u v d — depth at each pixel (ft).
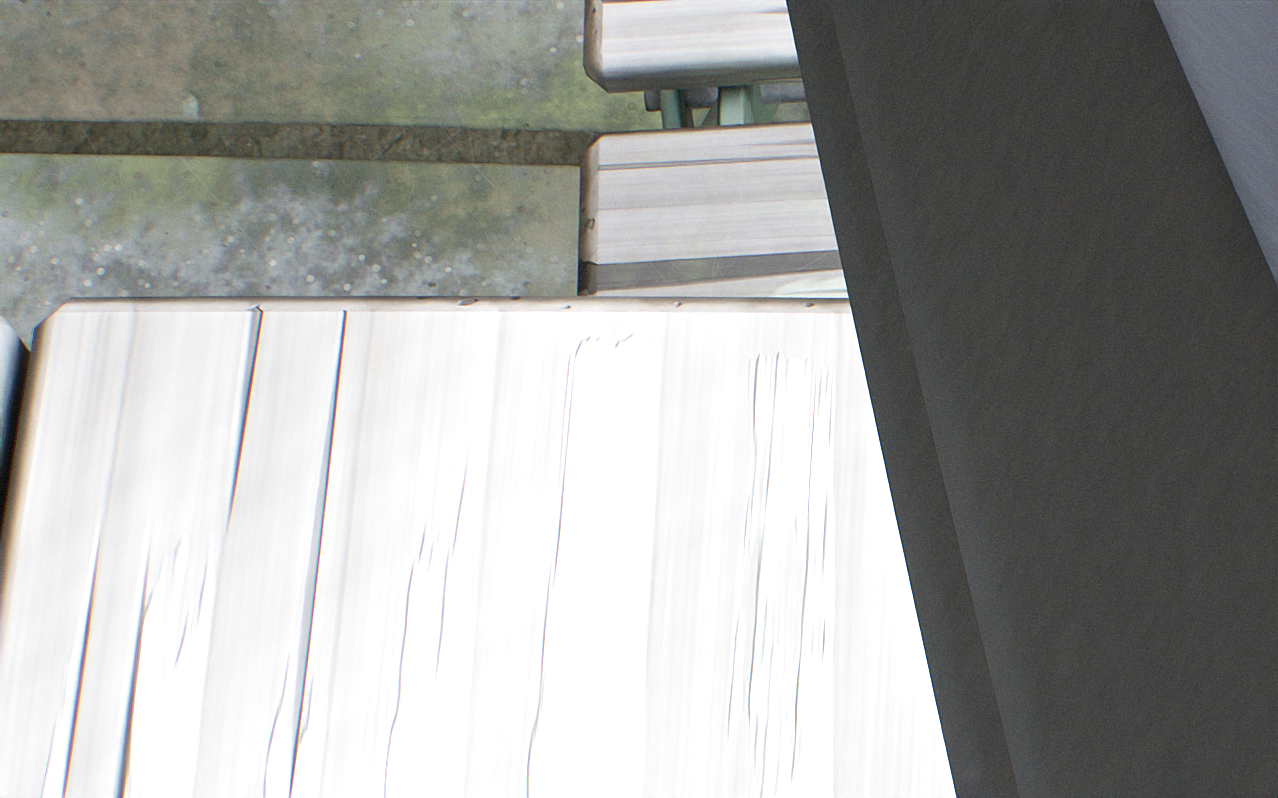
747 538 0.925
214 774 0.905
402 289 3.538
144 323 0.953
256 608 0.921
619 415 0.939
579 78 3.620
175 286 3.547
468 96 3.616
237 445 0.939
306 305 0.958
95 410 0.944
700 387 0.941
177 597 0.923
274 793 0.902
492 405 0.941
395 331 0.950
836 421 0.937
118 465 0.938
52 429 0.942
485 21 3.649
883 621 0.916
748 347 0.945
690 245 1.864
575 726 0.907
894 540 0.924
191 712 0.911
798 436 0.935
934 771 0.900
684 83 1.923
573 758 0.904
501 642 0.916
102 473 0.937
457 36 3.643
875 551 0.923
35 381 0.953
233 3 3.667
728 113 1.938
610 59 1.912
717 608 0.918
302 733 0.908
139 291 3.546
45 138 3.624
